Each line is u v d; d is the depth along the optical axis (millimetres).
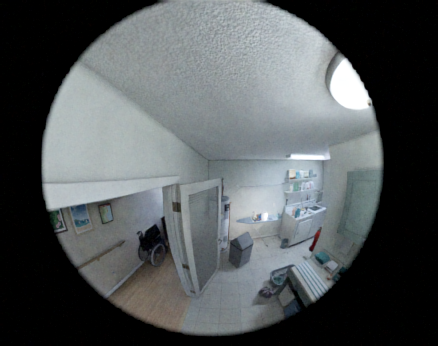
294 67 142
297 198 2400
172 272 1202
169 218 783
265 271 1124
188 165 1147
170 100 368
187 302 530
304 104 296
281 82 227
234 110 470
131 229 1307
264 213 2212
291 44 71
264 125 611
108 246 662
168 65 187
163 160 627
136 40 64
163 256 1571
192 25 69
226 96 362
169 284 865
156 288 677
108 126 215
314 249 638
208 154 1879
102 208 815
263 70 200
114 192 240
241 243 1515
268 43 99
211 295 727
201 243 1002
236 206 2603
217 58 179
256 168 2611
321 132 505
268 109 420
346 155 451
